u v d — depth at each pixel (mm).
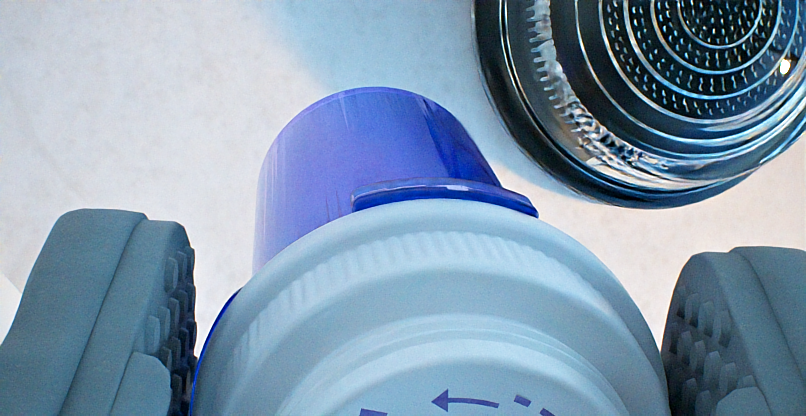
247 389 101
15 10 240
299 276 107
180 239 110
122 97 246
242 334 108
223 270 253
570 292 102
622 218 279
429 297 100
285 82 256
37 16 241
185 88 250
